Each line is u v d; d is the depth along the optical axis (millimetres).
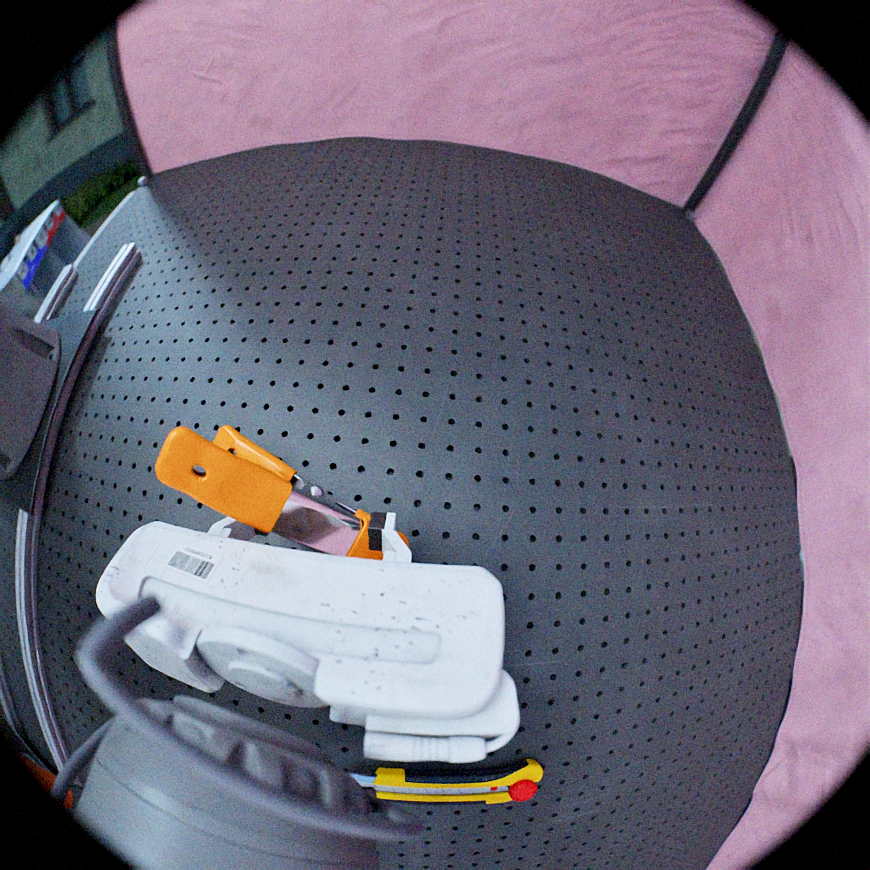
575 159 547
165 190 450
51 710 118
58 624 187
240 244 389
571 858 157
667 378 376
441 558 283
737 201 420
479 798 189
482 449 320
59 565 215
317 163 477
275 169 468
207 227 402
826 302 267
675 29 170
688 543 306
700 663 258
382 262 390
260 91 379
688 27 148
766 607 283
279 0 177
